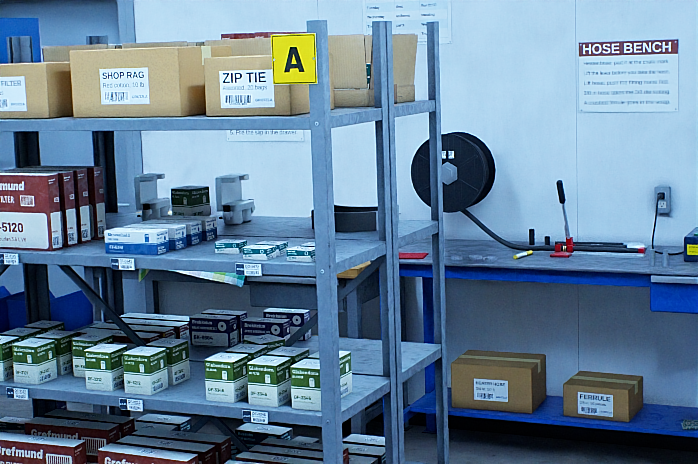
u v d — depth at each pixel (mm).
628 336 5606
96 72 3405
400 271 5377
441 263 3847
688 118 5369
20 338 3729
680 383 5542
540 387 5603
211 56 3447
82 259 3428
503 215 5761
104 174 4309
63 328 3891
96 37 4247
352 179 6041
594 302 5647
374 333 6109
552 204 5661
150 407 3406
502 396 5515
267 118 3140
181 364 3565
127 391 3469
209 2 6218
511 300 5804
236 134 6257
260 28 6125
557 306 5719
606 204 5563
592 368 5694
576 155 5588
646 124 5443
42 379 3605
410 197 5933
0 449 3676
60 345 3679
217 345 3974
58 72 3511
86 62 3413
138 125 3295
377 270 5690
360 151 6004
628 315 5593
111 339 3689
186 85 3335
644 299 5554
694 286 4866
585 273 5052
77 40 6813
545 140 5633
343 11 5938
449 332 5950
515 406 5500
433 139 3826
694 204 5409
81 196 3615
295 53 3077
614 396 5317
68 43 6839
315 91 3074
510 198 5737
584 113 5545
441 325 3863
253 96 3223
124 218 4161
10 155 7103
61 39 6854
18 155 3919
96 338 3649
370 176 6001
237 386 3346
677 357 5531
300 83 3083
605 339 5651
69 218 3564
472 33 5699
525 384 5469
